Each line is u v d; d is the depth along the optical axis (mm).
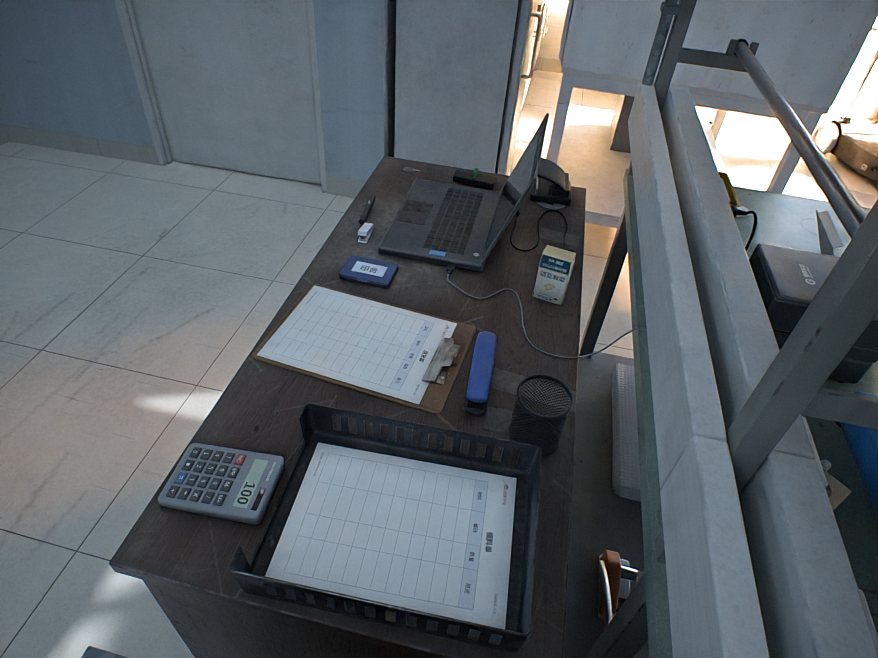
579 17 1959
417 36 2316
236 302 2208
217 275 2327
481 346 938
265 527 727
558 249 1083
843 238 1257
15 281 2220
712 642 408
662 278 758
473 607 675
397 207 1367
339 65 2440
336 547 720
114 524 1503
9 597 1345
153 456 1668
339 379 937
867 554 686
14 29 2658
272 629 744
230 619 756
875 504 718
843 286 391
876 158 3289
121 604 1353
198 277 2309
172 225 2579
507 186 1319
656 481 748
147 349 1990
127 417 1766
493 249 1258
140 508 1542
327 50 2409
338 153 2718
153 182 2859
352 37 2351
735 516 468
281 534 730
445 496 784
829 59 1849
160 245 2459
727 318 677
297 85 2601
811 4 1757
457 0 2197
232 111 2759
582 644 1167
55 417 1748
